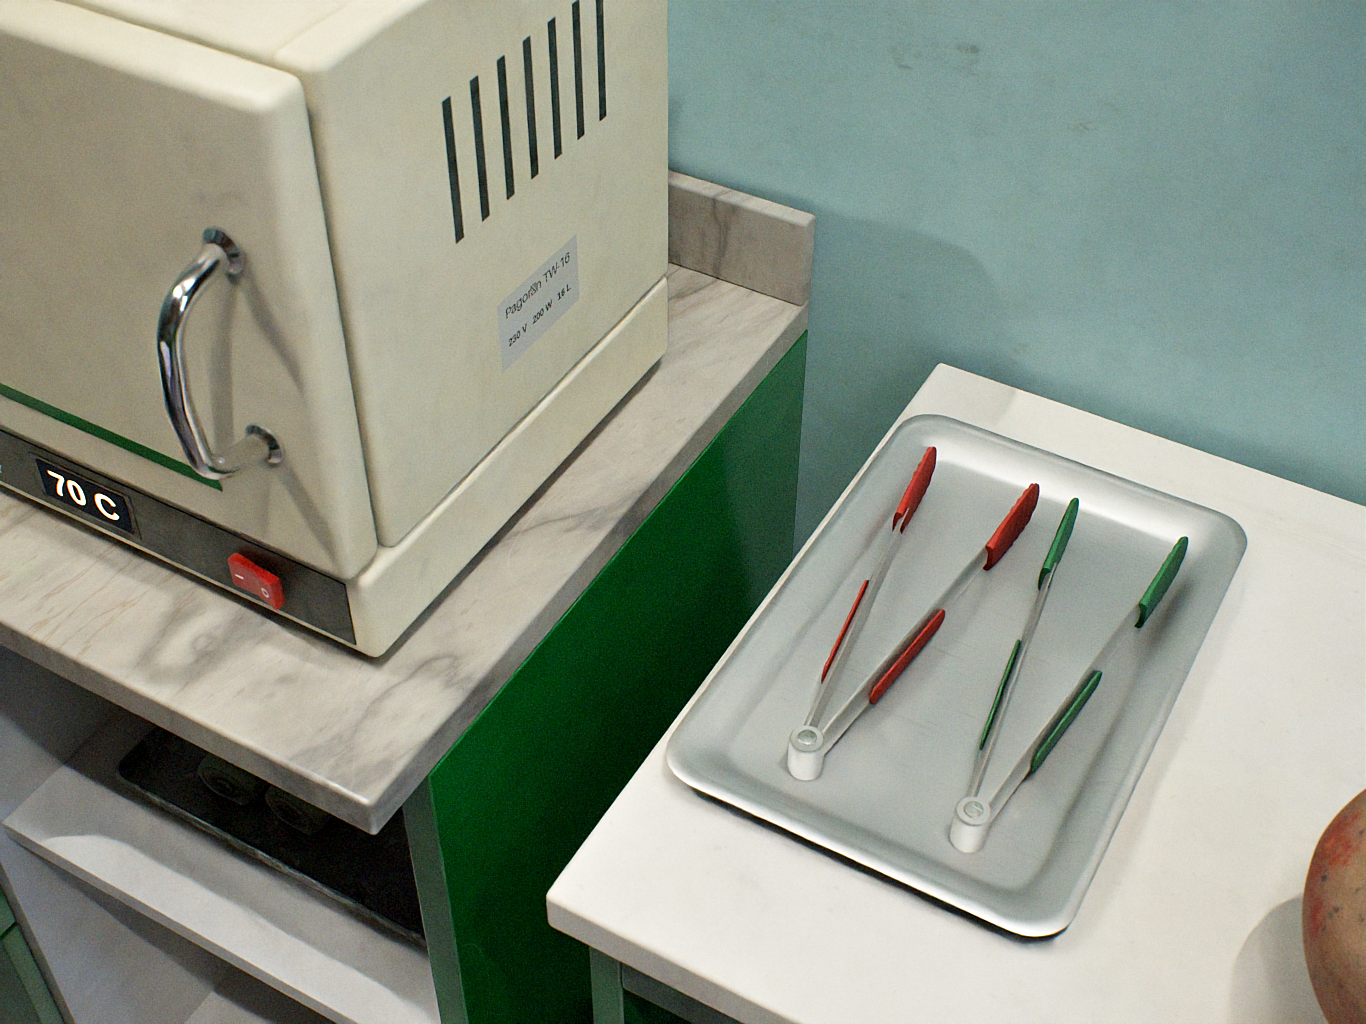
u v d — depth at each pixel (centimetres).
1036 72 89.7
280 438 72.9
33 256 74.0
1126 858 76.9
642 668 102.5
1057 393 101.8
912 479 90.4
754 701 82.6
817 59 96.0
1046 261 96.5
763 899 75.1
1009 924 72.5
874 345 106.7
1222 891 75.6
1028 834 77.3
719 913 74.6
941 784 79.3
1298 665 85.5
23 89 67.1
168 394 66.7
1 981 133.1
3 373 81.5
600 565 91.4
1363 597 89.0
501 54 73.0
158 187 66.6
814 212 102.7
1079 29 87.0
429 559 82.8
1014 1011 71.2
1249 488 95.1
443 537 83.3
